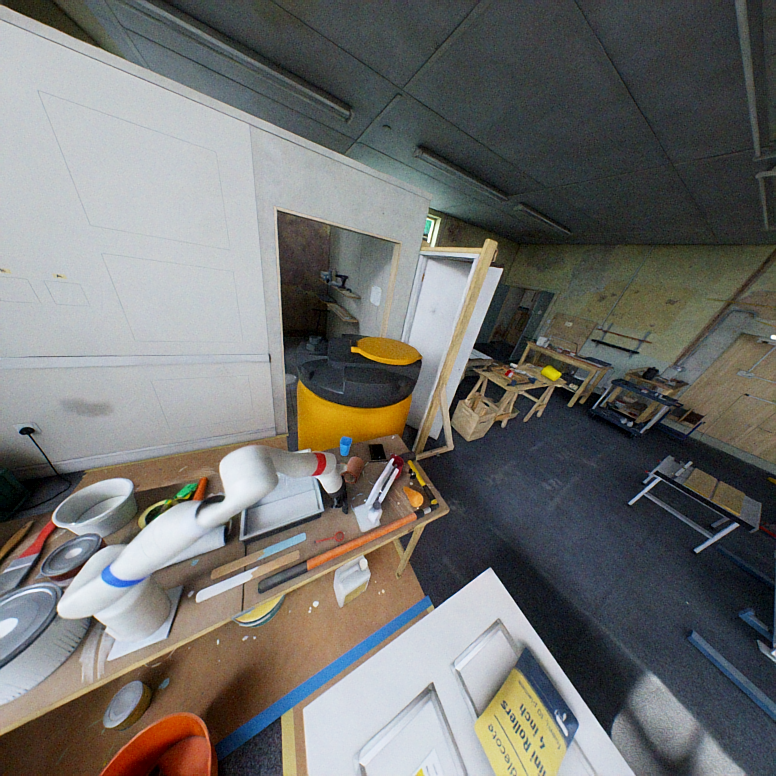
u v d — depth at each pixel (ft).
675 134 5.735
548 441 10.140
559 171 8.385
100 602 1.414
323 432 4.838
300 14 4.668
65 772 2.508
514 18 3.998
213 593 2.211
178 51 6.330
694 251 12.801
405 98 6.361
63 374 4.458
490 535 5.796
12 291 3.690
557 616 4.554
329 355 4.822
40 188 3.344
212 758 2.421
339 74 5.994
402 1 4.083
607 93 5.023
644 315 14.677
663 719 3.617
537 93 5.372
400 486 3.712
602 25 3.845
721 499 6.241
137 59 6.987
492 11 3.961
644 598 5.137
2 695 1.519
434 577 4.766
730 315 11.934
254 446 1.491
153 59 6.845
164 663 3.243
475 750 1.796
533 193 10.590
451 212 16.134
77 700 2.885
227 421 6.501
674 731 3.529
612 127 5.914
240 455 1.401
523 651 2.279
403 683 2.023
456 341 5.692
